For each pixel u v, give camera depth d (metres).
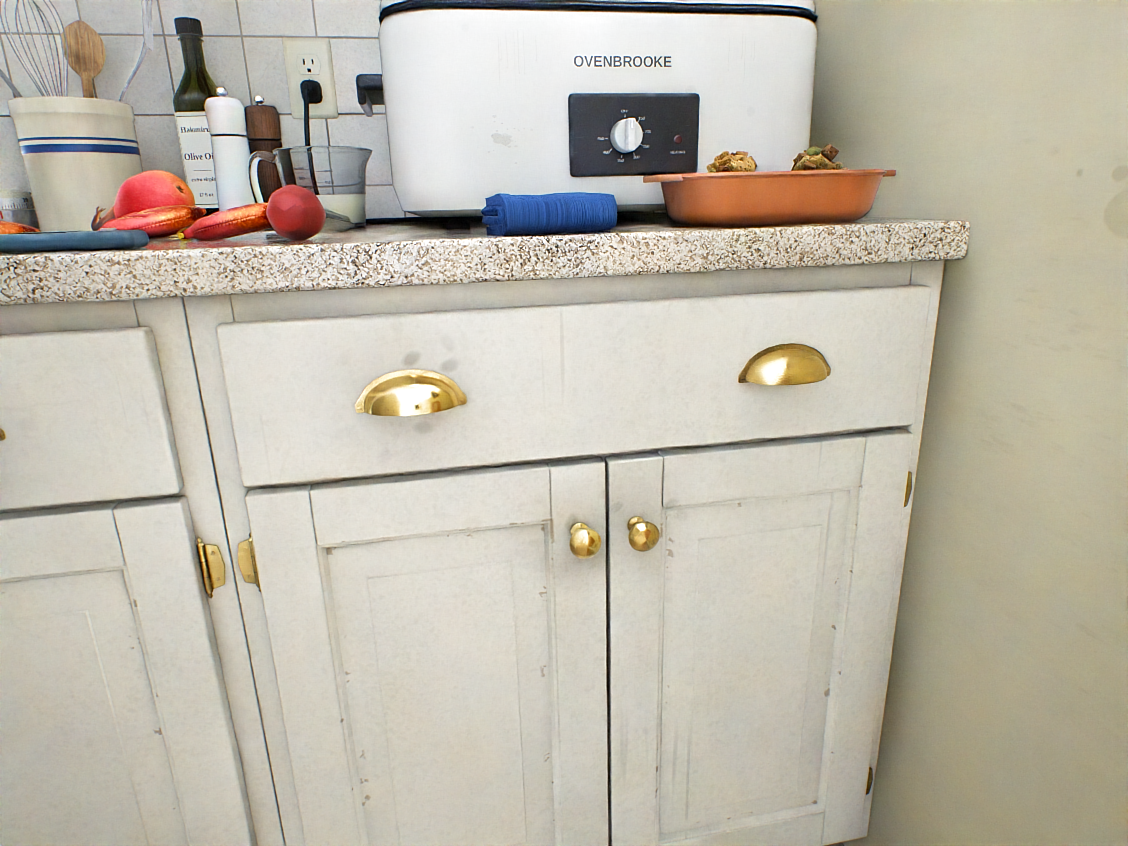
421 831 0.794
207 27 1.045
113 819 0.715
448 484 0.677
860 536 0.788
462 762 0.777
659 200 0.794
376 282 0.599
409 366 0.636
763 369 0.688
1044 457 0.656
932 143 0.765
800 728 0.858
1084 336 0.606
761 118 0.782
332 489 0.657
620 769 0.820
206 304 0.608
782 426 0.728
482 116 0.727
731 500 0.745
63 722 0.675
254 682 0.723
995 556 0.725
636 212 1.247
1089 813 0.640
